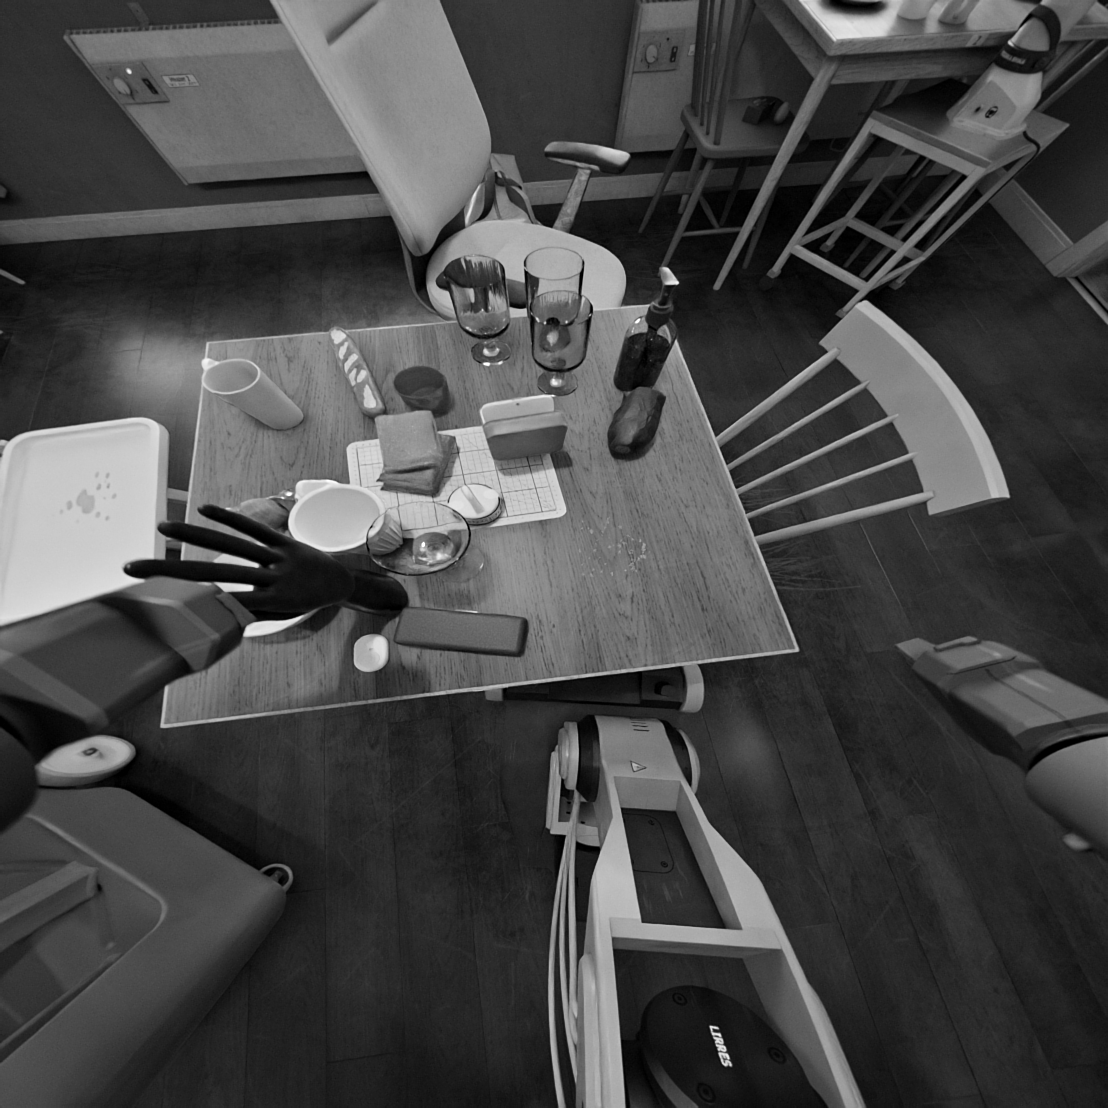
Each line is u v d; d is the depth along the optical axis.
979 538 1.274
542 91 1.442
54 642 0.114
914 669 0.251
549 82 1.420
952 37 0.931
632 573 0.486
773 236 1.754
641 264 1.695
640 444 0.500
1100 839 0.160
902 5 0.939
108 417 1.432
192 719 0.431
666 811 0.447
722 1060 0.230
